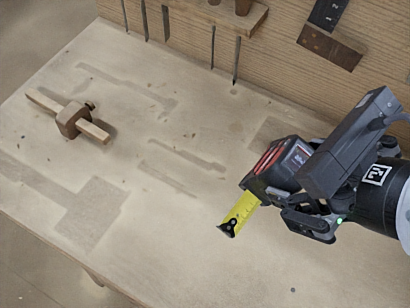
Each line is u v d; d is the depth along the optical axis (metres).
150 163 0.750
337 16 0.623
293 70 0.768
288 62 0.760
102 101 0.824
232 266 0.652
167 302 0.621
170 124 0.797
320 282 0.641
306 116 0.814
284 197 0.458
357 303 0.625
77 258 0.654
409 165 0.366
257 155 0.763
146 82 0.853
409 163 0.370
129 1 0.862
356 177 0.422
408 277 0.647
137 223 0.688
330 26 0.643
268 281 0.641
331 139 0.372
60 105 0.772
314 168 0.348
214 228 0.685
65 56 0.888
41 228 0.680
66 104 0.818
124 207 0.702
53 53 2.086
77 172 0.737
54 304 1.441
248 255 0.662
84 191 0.717
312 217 0.410
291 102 0.832
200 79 0.861
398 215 0.348
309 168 0.353
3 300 1.441
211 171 0.743
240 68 0.839
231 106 0.824
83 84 0.847
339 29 0.651
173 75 0.865
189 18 0.808
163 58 0.890
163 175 0.737
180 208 0.703
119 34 0.926
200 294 0.628
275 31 0.721
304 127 0.800
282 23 0.701
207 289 0.633
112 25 0.942
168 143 0.773
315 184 0.349
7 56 2.072
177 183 0.729
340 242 0.677
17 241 1.560
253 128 0.796
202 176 0.737
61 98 0.826
